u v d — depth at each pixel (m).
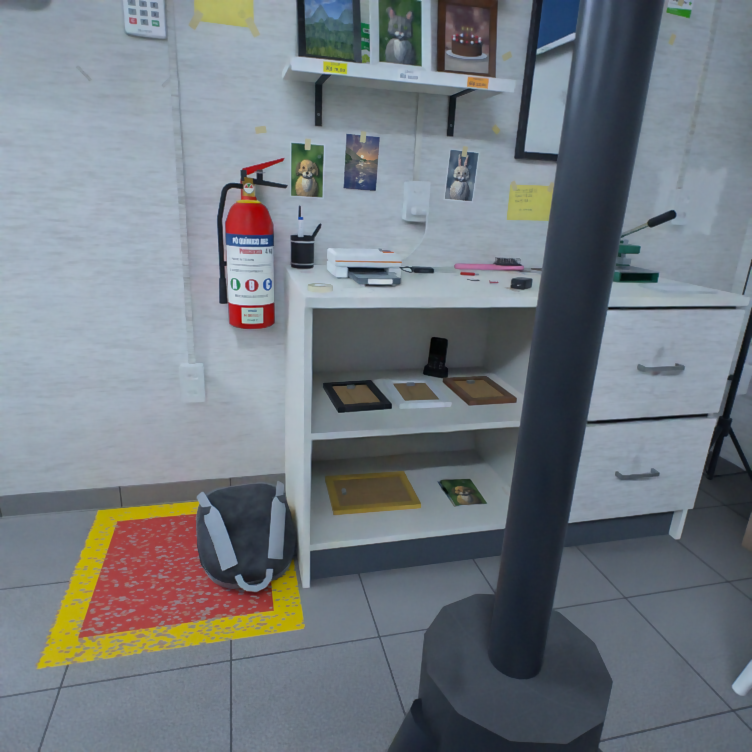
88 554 1.526
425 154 1.648
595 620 1.377
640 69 0.175
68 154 1.425
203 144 1.494
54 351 1.569
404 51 1.440
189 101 1.453
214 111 1.475
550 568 0.235
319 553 1.451
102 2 1.342
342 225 1.654
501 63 1.617
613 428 1.499
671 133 1.822
